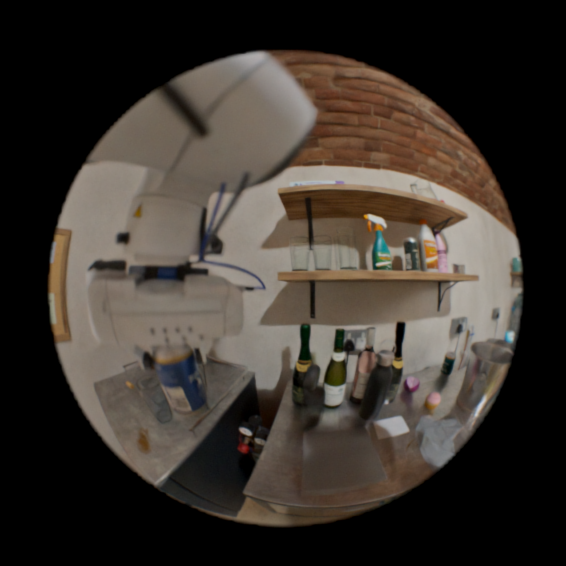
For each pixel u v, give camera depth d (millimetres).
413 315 494
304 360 409
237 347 686
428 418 160
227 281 156
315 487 88
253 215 661
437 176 357
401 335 334
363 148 434
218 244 161
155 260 83
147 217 62
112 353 287
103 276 61
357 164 519
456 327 375
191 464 113
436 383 281
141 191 53
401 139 296
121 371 307
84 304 175
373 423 249
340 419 305
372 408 268
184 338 124
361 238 552
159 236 73
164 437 141
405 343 501
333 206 476
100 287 54
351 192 371
